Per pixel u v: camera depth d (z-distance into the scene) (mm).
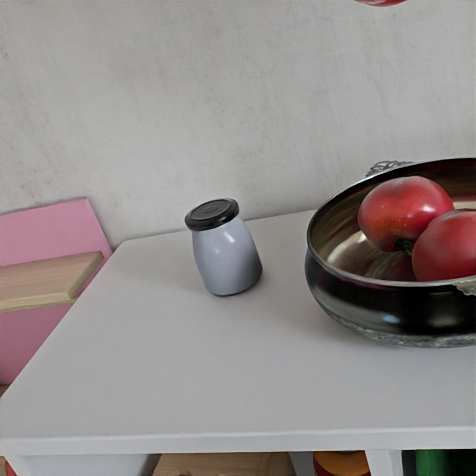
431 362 423
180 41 663
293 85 661
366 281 417
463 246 429
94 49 692
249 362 486
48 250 848
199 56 667
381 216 516
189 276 659
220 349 515
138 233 825
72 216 804
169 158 748
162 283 664
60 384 541
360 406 405
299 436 402
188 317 580
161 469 706
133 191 788
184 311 593
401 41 610
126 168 771
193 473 685
